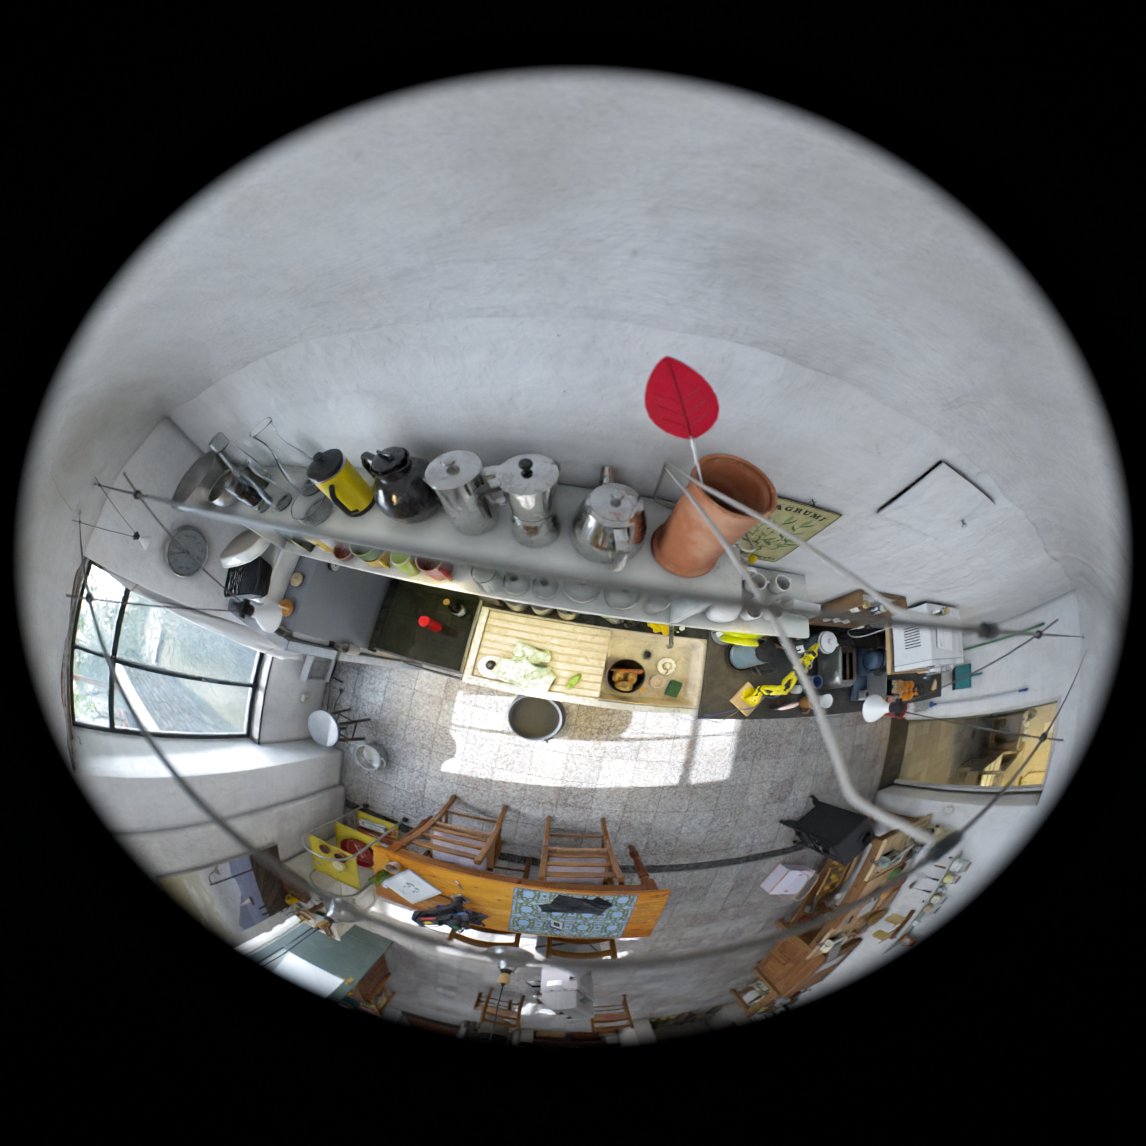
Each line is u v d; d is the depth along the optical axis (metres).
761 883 1.180
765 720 2.024
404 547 0.079
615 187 0.097
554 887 0.946
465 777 1.815
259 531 0.775
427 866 0.913
